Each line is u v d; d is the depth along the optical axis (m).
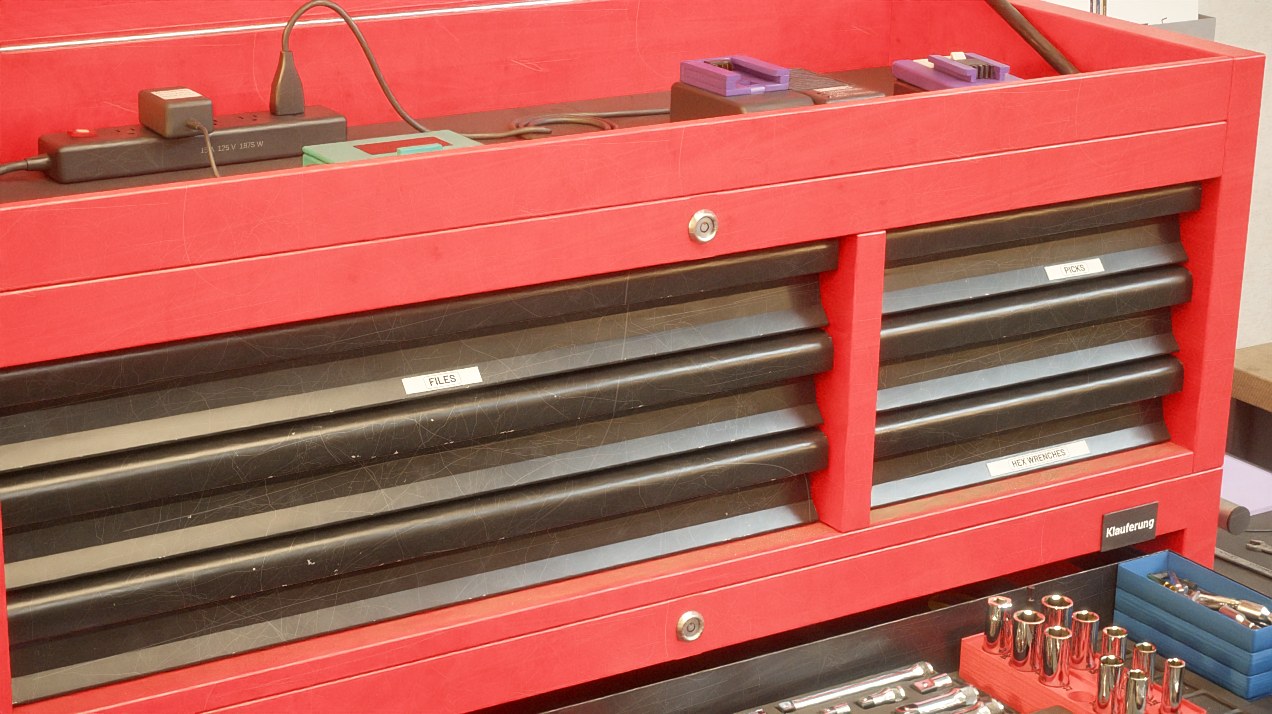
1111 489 2.194
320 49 2.172
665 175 1.836
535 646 1.891
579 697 2.316
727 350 1.951
